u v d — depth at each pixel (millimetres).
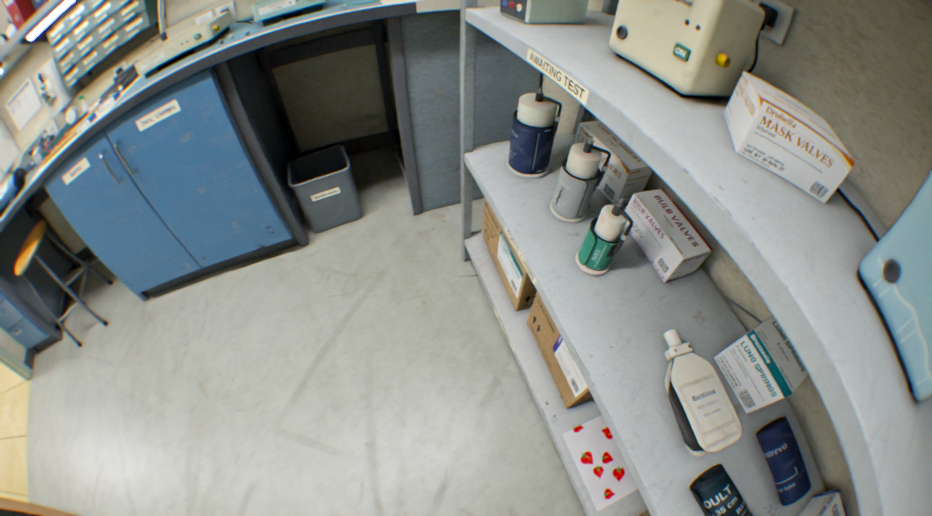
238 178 939
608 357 579
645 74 394
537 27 496
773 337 463
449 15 830
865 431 120
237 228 1089
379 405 1001
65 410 711
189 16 768
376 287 1252
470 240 1219
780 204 246
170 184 814
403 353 1108
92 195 631
